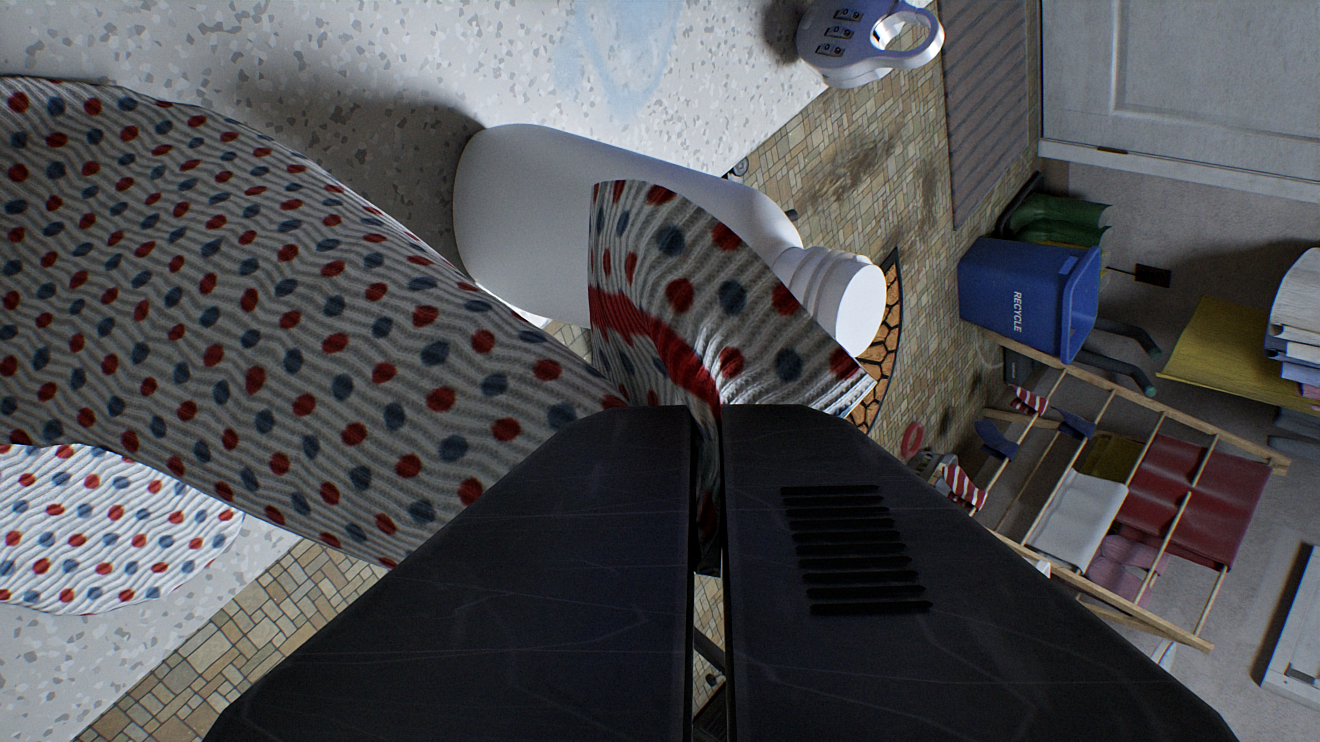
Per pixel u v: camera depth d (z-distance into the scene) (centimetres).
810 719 6.2
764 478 9.6
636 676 6.7
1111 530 257.8
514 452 13.0
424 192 27.1
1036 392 324.1
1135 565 242.4
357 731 6.3
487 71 27.5
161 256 16.7
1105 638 6.8
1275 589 243.3
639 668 6.8
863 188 215.7
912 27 212.5
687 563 8.2
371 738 6.2
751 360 11.6
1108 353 325.8
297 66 23.1
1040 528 248.1
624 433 10.9
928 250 251.0
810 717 6.2
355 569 137.4
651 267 11.8
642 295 11.8
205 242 16.6
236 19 21.6
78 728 23.5
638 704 6.4
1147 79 255.1
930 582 7.7
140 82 20.4
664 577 8.0
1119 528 250.3
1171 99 253.9
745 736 6.1
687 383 11.2
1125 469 271.4
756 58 36.6
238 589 26.1
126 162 18.7
